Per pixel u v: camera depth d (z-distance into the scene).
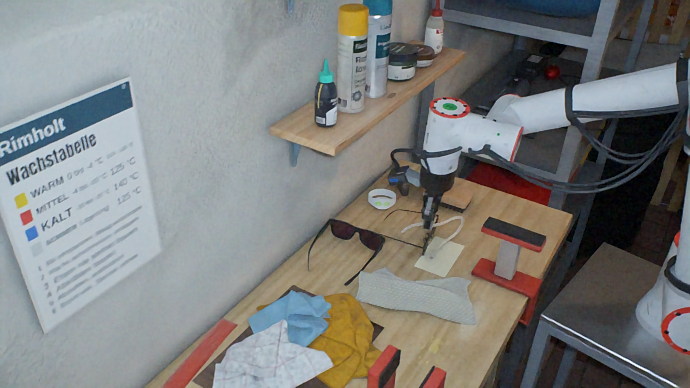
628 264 1.499
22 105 0.716
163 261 1.016
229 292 1.210
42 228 0.773
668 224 3.031
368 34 1.180
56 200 0.778
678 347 1.134
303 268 1.341
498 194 1.611
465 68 2.019
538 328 1.367
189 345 1.155
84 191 0.811
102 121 0.800
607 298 1.394
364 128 1.146
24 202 0.739
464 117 1.177
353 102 1.175
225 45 0.975
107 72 0.800
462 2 1.631
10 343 0.800
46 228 0.778
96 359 0.951
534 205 1.571
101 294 0.899
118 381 1.018
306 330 1.171
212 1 0.927
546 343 1.376
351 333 1.144
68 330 0.881
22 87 0.709
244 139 1.098
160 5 0.842
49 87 0.737
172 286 1.058
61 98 0.754
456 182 1.656
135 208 0.902
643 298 1.345
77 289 0.856
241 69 1.028
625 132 2.453
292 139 1.116
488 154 1.152
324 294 1.273
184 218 1.022
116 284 0.939
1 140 0.688
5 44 0.687
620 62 2.570
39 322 0.819
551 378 2.203
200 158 1.009
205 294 1.151
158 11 0.839
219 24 0.951
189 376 1.086
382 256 1.382
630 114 1.090
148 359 1.060
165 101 0.907
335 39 1.259
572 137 1.553
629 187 2.560
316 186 1.399
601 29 1.395
